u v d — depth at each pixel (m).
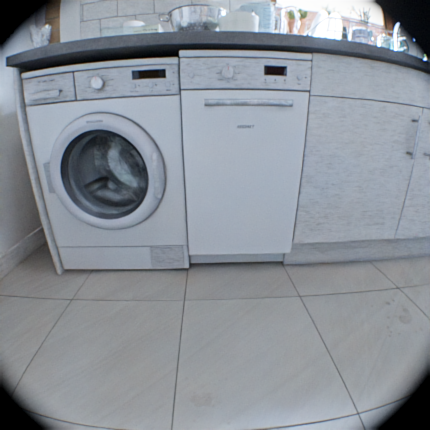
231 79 0.744
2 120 0.991
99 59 0.788
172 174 0.897
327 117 0.807
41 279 0.994
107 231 0.980
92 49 0.674
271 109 0.785
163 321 0.791
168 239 1.001
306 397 0.537
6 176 1.043
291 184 0.885
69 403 0.512
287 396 0.544
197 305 0.863
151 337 0.727
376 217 0.959
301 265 1.096
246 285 0.967
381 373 0.571
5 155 1.030
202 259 1.097
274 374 0.604
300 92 0.766
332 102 0.788
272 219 0.937
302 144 0.831
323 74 0.753
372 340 0.681
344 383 0.563
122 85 0.773
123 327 0.762
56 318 0.785
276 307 0.846
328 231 0.977
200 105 0.776
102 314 0.815
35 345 0.669
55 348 0.667
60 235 0.982
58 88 0.765
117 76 0.761
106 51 0.705
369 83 0.762
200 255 1.088
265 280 0.996
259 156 0.844
